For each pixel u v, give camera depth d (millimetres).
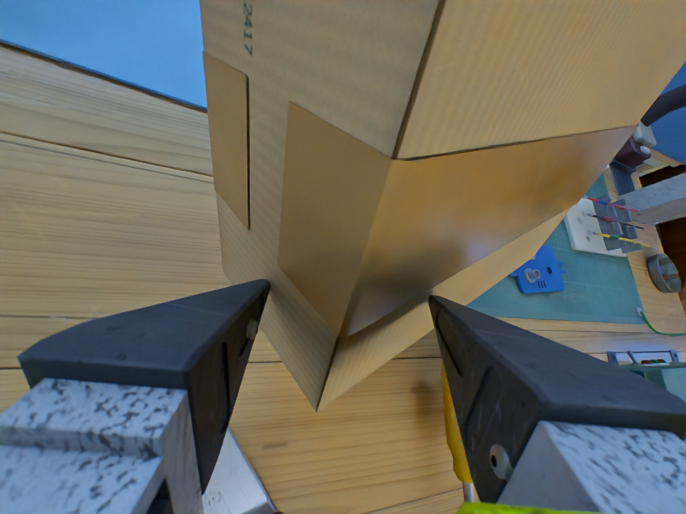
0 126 197
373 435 248
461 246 92
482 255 116
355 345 90
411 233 64
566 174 122
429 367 289
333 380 97
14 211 189
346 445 237
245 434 210
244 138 86
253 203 97
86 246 200
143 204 221
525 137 75
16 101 205
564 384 52
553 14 51
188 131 250
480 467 64
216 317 66
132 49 244
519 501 52
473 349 72
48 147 205
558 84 69
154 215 222
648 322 485
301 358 103
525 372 55
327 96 56
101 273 199
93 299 194
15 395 168
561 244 443
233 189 105
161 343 52
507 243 131
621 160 599
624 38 76
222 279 230
